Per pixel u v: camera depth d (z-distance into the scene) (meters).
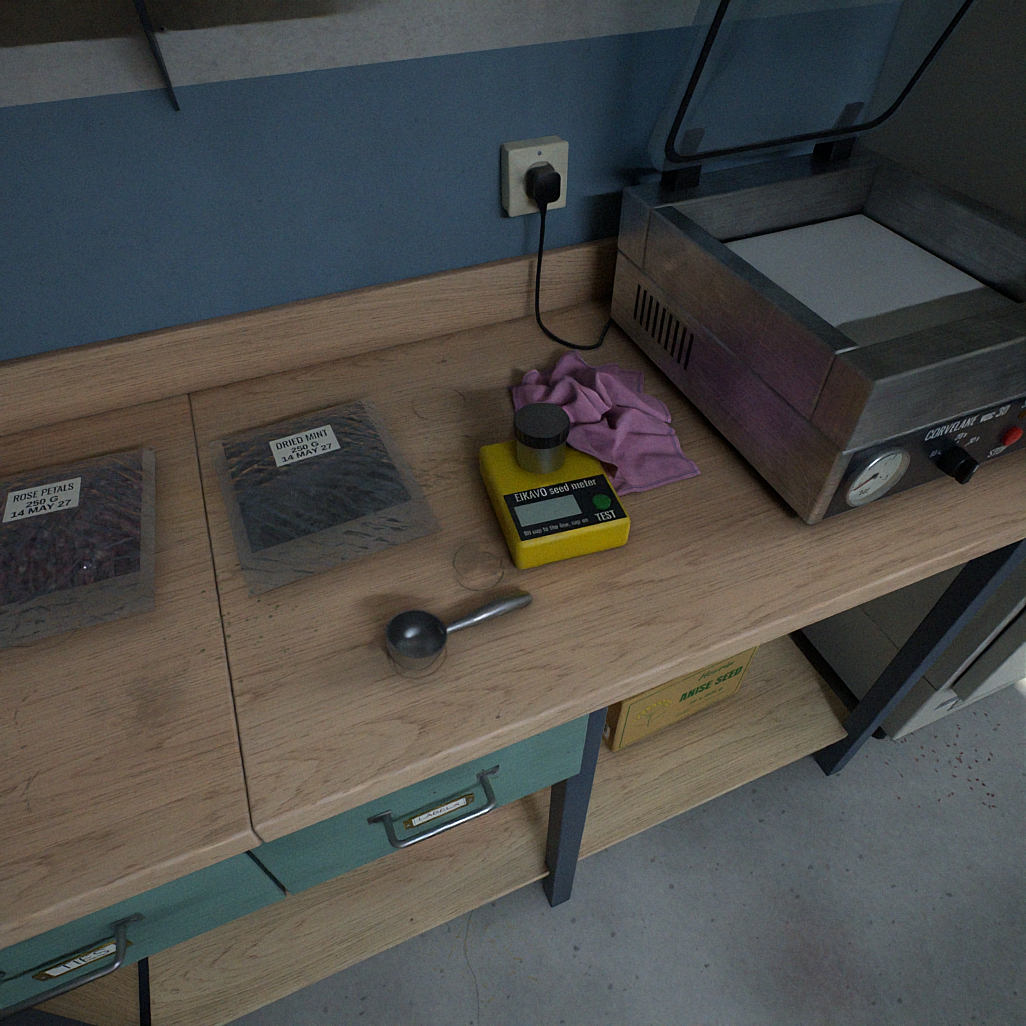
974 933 1.243
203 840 0.524
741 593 0.680
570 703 0.601
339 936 1.099
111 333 0.835
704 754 1.300
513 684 0.613
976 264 0.827
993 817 1.381
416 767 0.566
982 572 0.943
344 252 0.878
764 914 1.266
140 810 0.540
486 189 0.894
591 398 0.819
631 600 0.675
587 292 1.042
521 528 0.679
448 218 0.901
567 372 0.908
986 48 0.858
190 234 0.794
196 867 0.535
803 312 0.660
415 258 0.921
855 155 0.930
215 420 0.866
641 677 0.620
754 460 0.773
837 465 0.656
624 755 1.299
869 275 0.834
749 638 0.655
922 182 0.868
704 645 0.640
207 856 0.529
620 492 0.772
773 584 0.687
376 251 0.894
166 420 0.867
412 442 0.836
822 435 0.662
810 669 1.422
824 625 1.490
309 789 0.550
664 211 0.814
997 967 1.208
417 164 0.839
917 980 1.196
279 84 0.728
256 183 0.784
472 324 1.001
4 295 0.763
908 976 1.200
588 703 0.612
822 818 1.381
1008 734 1.500
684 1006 1.172
